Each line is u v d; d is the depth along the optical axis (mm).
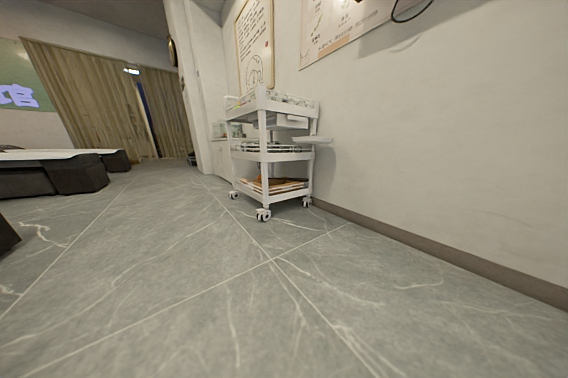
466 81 437
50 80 2144
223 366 284
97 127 2519
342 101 740
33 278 464
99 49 2323
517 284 437
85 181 1217
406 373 278
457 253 523
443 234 549
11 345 310
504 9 370
